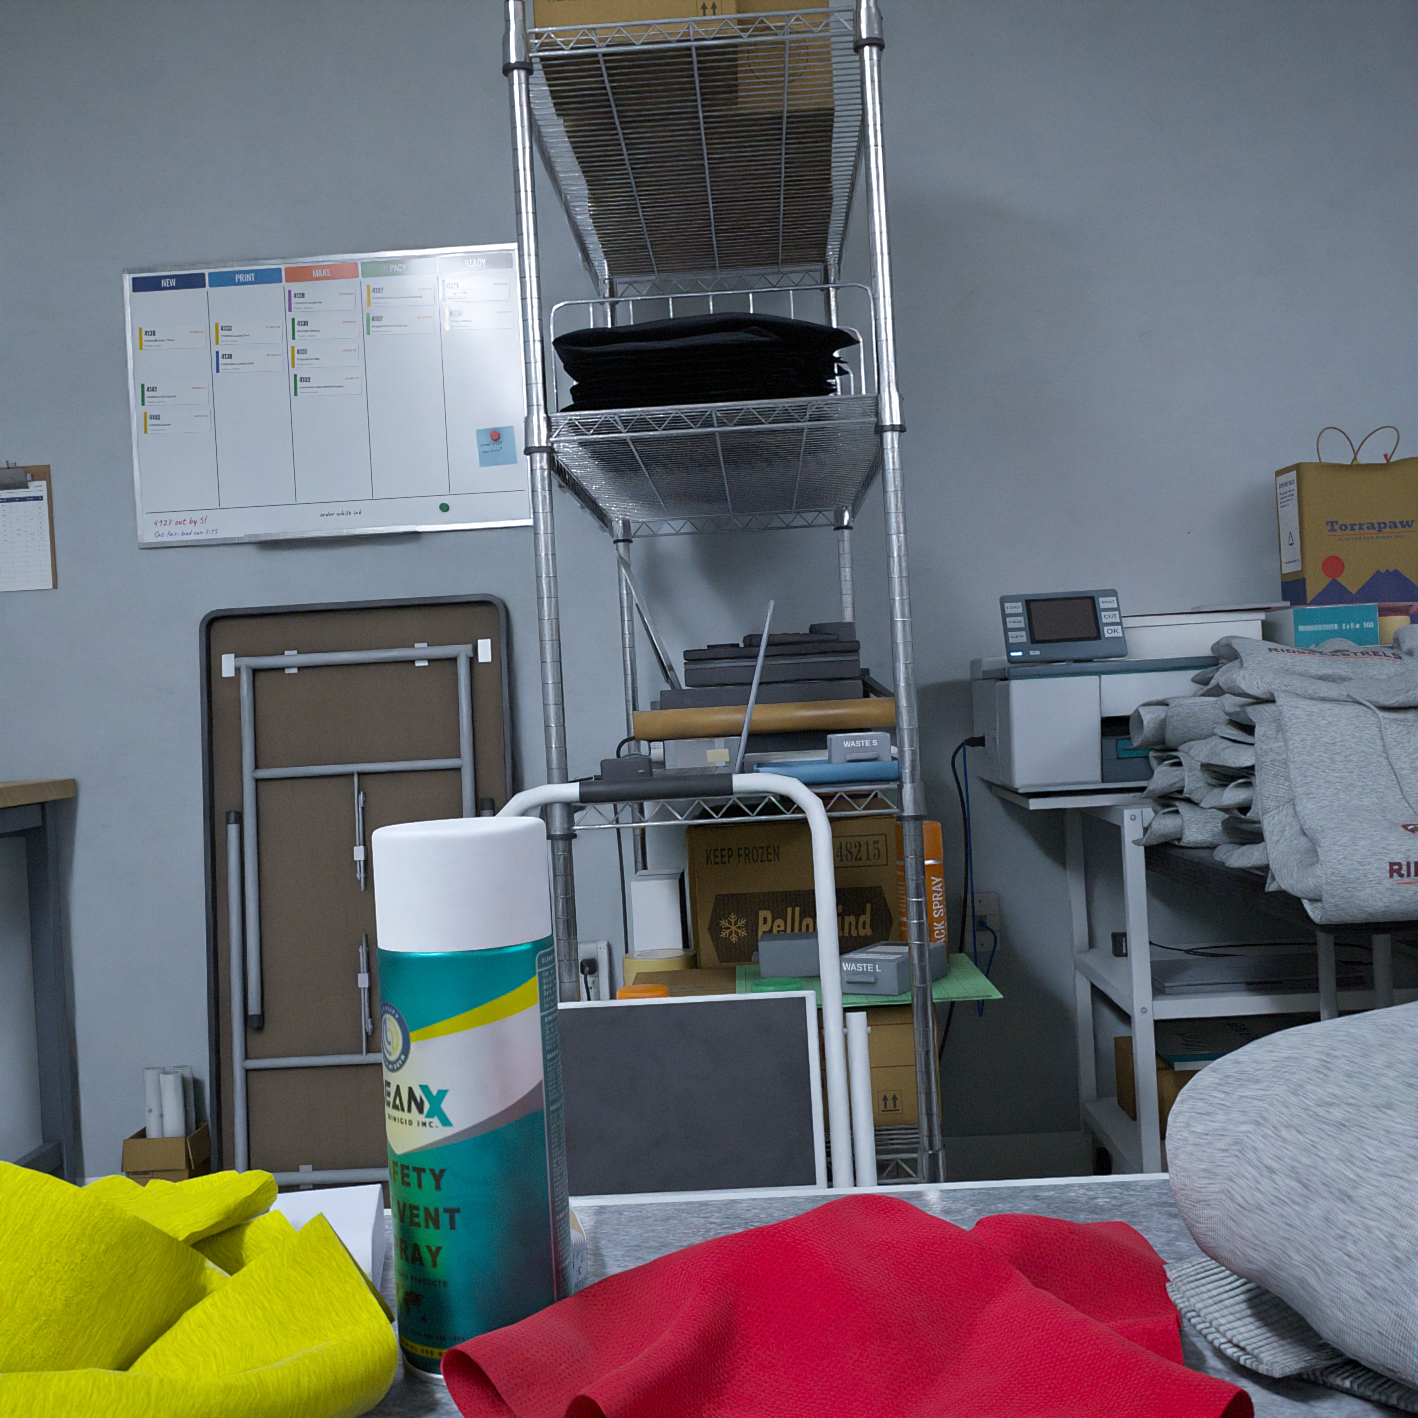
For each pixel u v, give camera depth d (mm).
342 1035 3250
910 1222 589
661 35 2033
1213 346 3288
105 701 3363
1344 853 1736
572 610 3332
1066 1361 510
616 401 2046
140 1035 3364
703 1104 1876
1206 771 2264
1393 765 1853
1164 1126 2934
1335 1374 518
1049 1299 540
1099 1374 497
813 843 1941
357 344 3330
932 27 3303
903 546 1976
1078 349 3297
